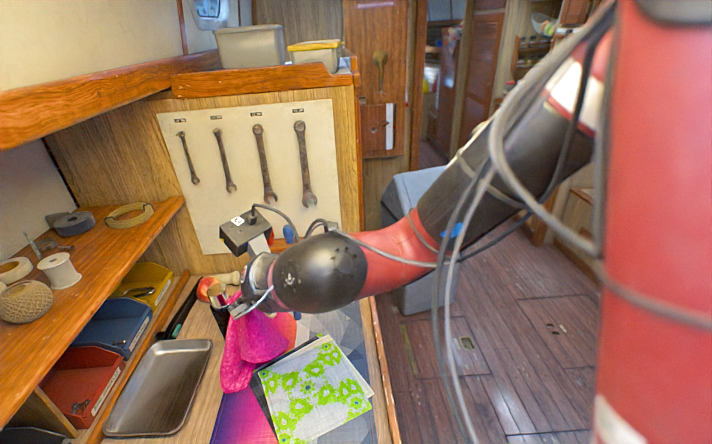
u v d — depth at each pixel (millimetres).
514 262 2350
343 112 829
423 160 4168
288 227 941
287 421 641
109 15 582
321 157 877
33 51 433
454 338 1834
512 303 2023
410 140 2065
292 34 1767
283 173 896
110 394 726
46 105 431
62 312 553
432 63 5157
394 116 1992
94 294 586
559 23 2046
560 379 1588
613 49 172
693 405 123
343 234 379
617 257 146
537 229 2434
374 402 667
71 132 834
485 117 3082
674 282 123
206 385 727
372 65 1735
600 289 2067
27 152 796
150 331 838
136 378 735
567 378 1590
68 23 489
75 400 715
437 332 293
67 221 809
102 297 581
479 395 1551
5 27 393
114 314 911
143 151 864
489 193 327
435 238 394
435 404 1530
